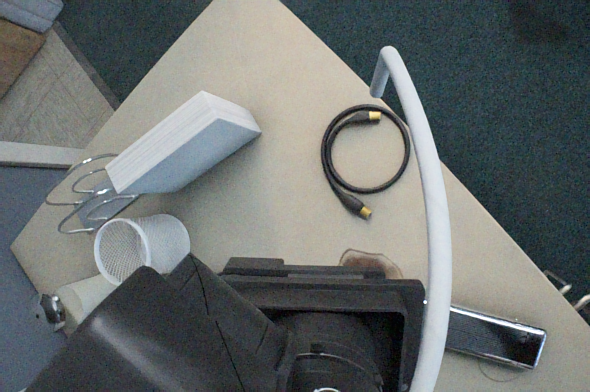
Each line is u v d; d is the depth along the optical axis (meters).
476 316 0.457
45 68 1.775
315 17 1.451
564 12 1.237
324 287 0.214
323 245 0.529
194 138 0.441
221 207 0.564
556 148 1.250
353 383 0.151
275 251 0.545
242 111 0.521
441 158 1.345
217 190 0.566
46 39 1.776
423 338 0.080
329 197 0.527
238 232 0.558
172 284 0.122
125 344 0.092
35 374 0.556
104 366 0.090
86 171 0.625
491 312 0.466
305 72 0.534
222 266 0.564
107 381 0.091
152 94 0.593
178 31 1.592
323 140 0.522
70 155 0.998
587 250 1.225
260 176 0.550
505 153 1.292
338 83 0.523
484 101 1.308
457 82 1.329
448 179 0.490
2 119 1.849
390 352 0.220
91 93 1.703
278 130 0.543
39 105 1.783
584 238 1.228
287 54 0.540
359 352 0.175
